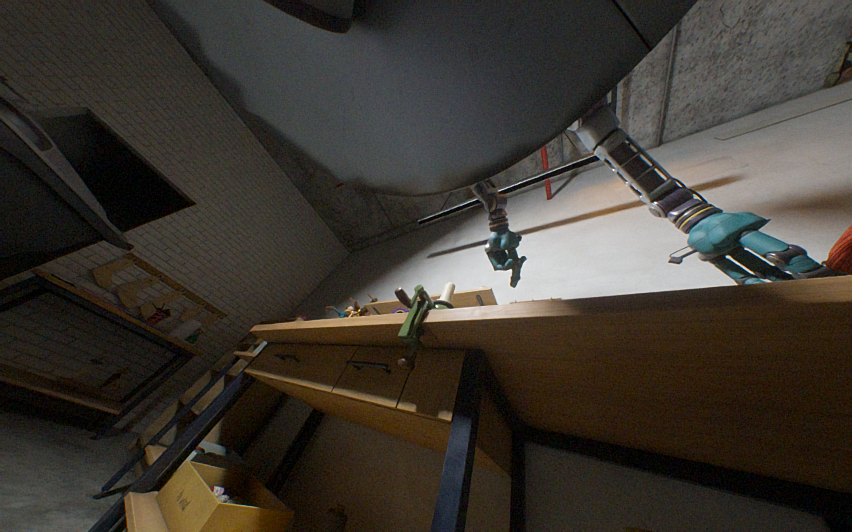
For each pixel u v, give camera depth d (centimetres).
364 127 15.3
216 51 14.8
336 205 355.5
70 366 174.0
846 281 22.2
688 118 174.3
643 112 179.6
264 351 107.8
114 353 192.0
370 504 88.8
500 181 251.5
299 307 325.3
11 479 87.7
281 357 89.5
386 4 10.9
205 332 222.0
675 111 173.9
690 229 61.0
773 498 47.3
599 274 119.8
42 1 183.6
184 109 251.0
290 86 14.9
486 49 10.9
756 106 160.2
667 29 9.0
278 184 330.9
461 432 38.4
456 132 13.8
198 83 264.8
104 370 186.8
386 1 10.8
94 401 157.8
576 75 10.6
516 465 70.8
